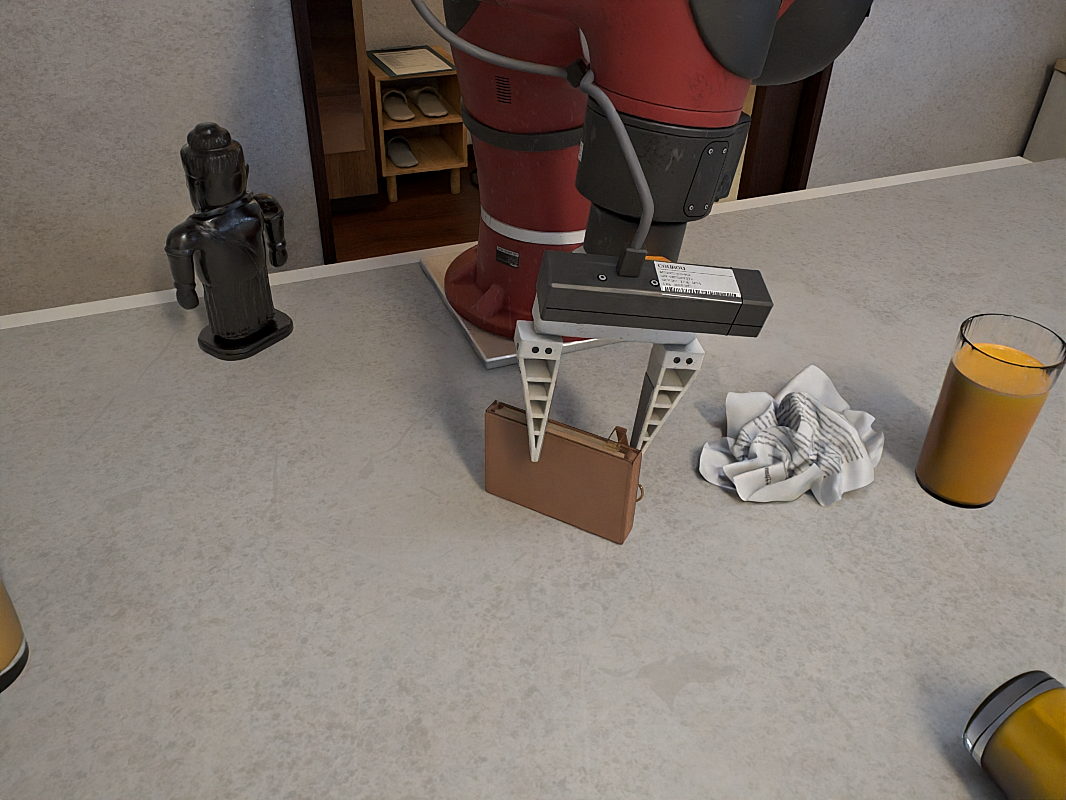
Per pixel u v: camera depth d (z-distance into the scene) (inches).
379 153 111.74
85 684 20.33
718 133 18.00
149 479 26.01
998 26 64.61
